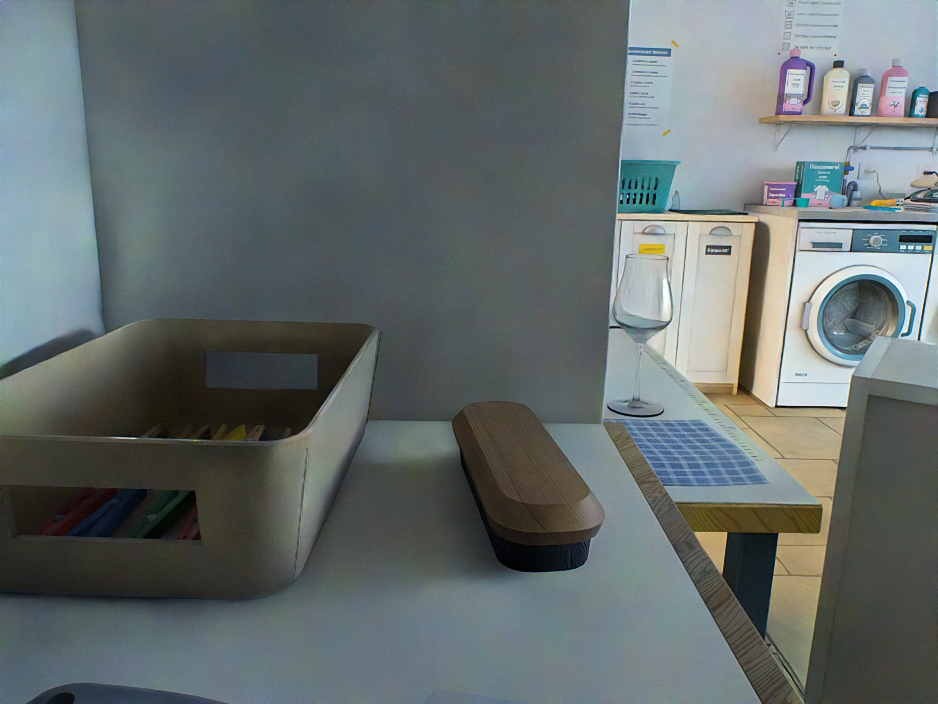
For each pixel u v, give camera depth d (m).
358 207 0.535
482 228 0.540
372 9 0.505
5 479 0.306
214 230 0.538
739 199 3.845
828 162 3.624
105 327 0.554
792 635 1.766
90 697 0.218
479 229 0.540
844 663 1.214
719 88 3.716
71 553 0.318
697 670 0.292
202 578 0.321
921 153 3.800
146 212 0.535
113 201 0.533
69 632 0.307
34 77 0.456
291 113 0.520
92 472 0.304
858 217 3.251
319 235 0.540
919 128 3.771
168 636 0.306
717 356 3.610
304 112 0.520
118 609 0.324
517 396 0.570
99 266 0.543
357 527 0.402
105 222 0.536
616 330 1.401
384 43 0.510
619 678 0.287
